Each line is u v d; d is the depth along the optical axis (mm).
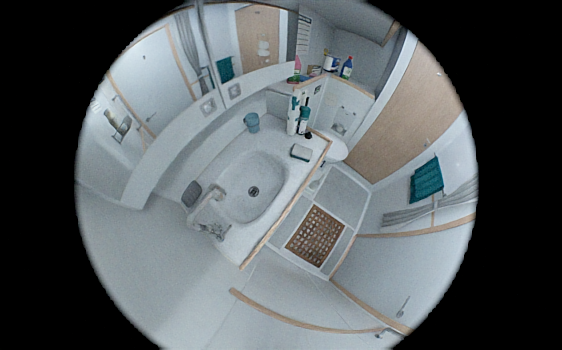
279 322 156
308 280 693
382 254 578
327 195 1338
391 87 349
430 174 331
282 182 566
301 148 524
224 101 233
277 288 367
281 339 90
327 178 1418
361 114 751
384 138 717
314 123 1212
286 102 523
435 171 276
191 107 171
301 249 1121
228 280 250
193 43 61
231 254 387
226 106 250
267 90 517
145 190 157
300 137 590
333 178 1419
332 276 967
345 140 1111
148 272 73
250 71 215
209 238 406
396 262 387
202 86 155
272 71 270
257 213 553
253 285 302
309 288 526
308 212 1287
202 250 300
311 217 1249
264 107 621
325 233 1178
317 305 324
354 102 709
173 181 381
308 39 352
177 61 71
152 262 100
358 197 1322
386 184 1034
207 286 170
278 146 566
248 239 413
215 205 468
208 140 447
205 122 229
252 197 604
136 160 111
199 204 246
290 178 504
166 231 220
